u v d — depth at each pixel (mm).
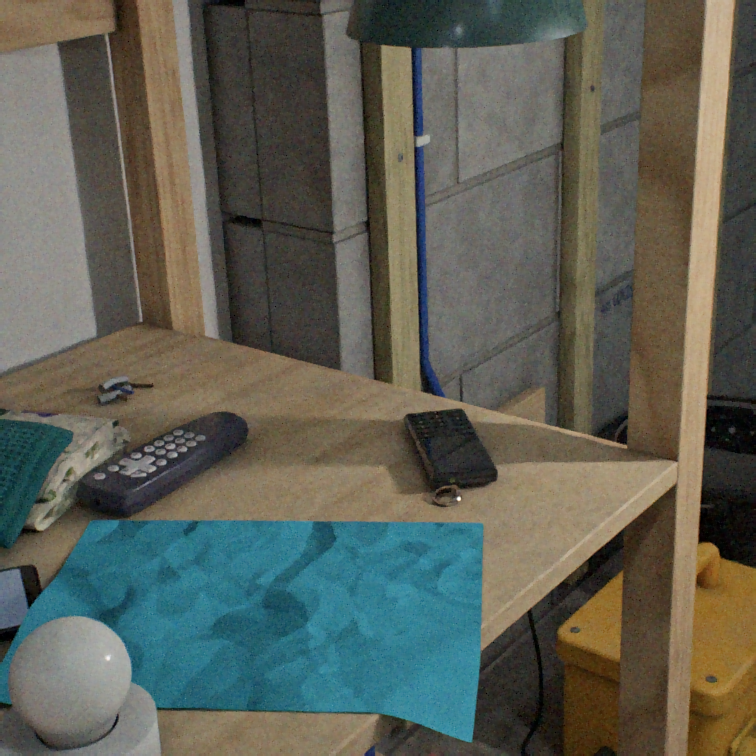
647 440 1030
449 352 1595
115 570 898
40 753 681
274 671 787
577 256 1747
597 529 930
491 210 1603
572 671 1570
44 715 665
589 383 1851
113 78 1252
